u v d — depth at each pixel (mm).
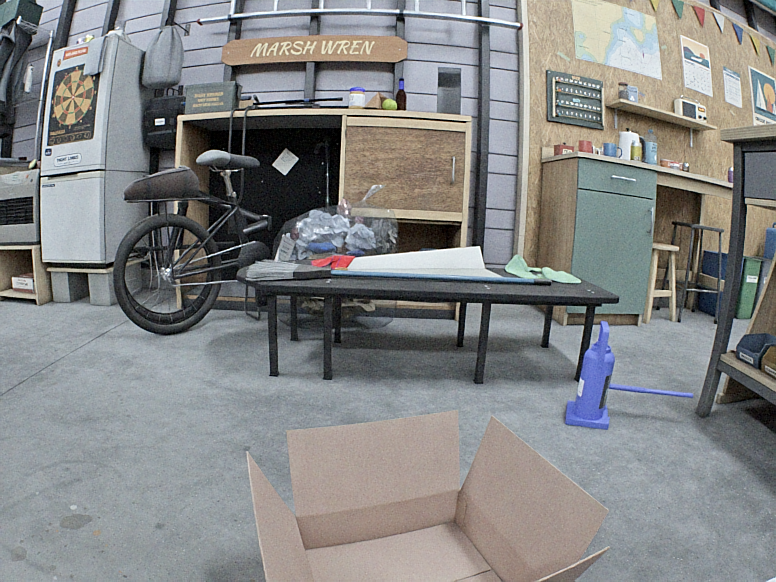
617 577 555
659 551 592
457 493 739
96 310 2002
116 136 1994
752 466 779
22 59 1851
